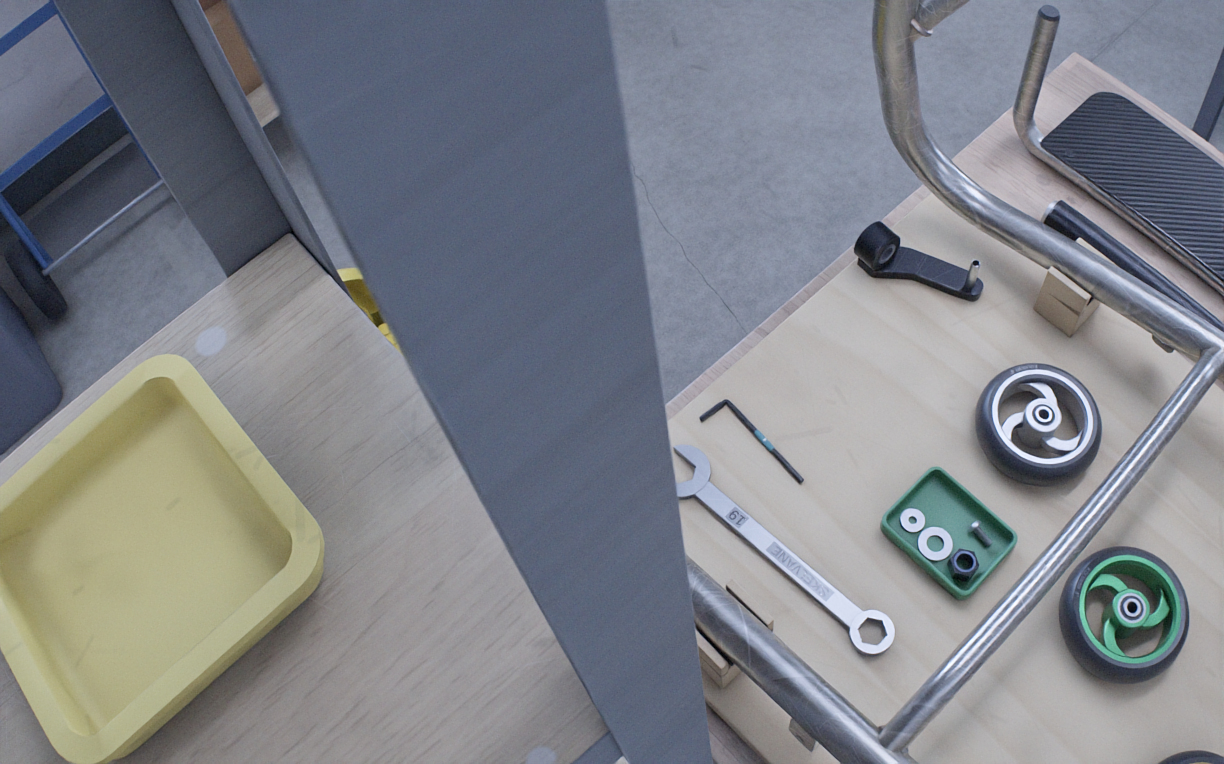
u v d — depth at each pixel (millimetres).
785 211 2053
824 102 2195
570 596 216
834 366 811
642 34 2366
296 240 434
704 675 700
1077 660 660
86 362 2065
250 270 428
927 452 765
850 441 777
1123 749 633
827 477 764
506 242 125
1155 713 642
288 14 83
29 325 2141
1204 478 724
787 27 2331
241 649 333
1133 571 685
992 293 829
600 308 150
